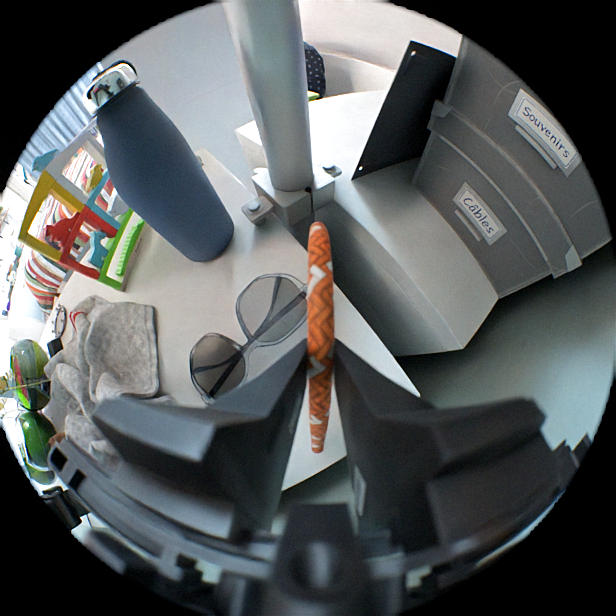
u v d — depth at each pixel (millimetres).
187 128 427
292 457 168
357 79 888
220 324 203
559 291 112
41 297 610
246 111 492
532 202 83
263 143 138
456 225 199
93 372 158
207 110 410
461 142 115
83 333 174
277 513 185
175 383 193
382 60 608
